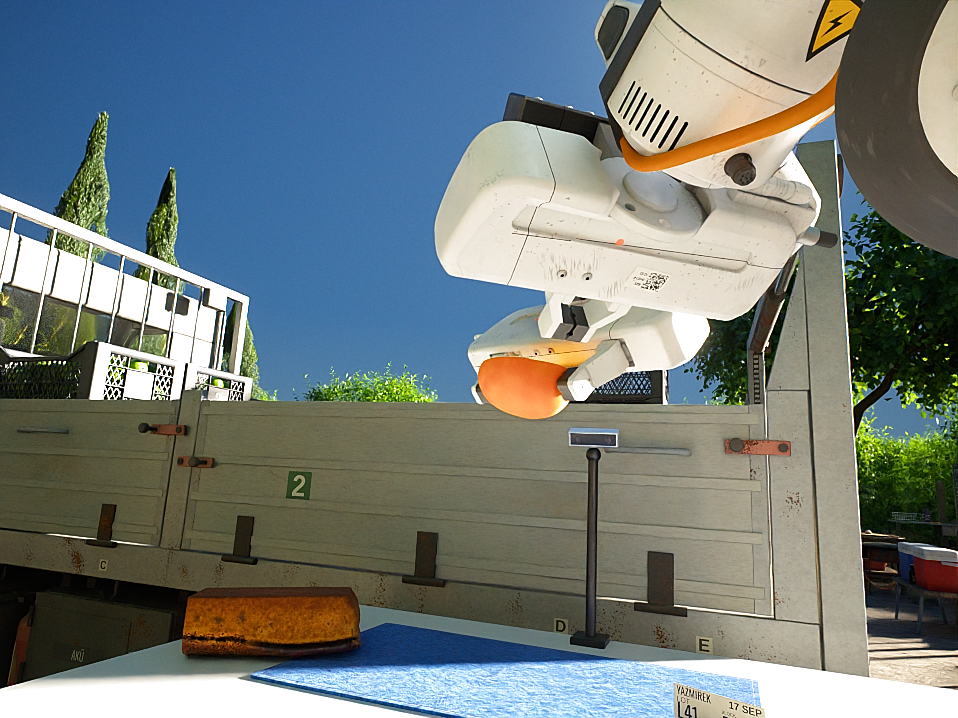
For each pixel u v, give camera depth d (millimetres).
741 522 1204
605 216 308
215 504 1633
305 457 1569
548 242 317
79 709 678
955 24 135
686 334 406
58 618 1824
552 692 800
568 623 1276
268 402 1641
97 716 662
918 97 145
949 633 5392
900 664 4296
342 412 1554
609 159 332
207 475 1661
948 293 7521
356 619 905
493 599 1338
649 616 1227
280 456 1595
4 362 2104
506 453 1392
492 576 1347
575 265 332
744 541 1192
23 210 2819
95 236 3150
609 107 283
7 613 1942
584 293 350
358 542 1472
